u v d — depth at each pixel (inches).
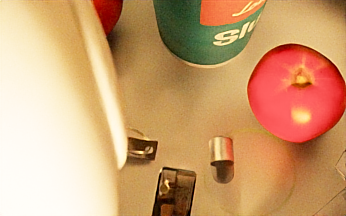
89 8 4.71
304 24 24.27
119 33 24.06
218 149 22.11
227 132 22.95
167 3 20.58
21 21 3.99
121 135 4.87
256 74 21.61
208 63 23.31
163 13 21.47
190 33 21.51
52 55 4.10
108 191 4.59
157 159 22.62
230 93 23.40
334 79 21.31
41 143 4.01
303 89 21.12
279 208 22.15
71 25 4.42
